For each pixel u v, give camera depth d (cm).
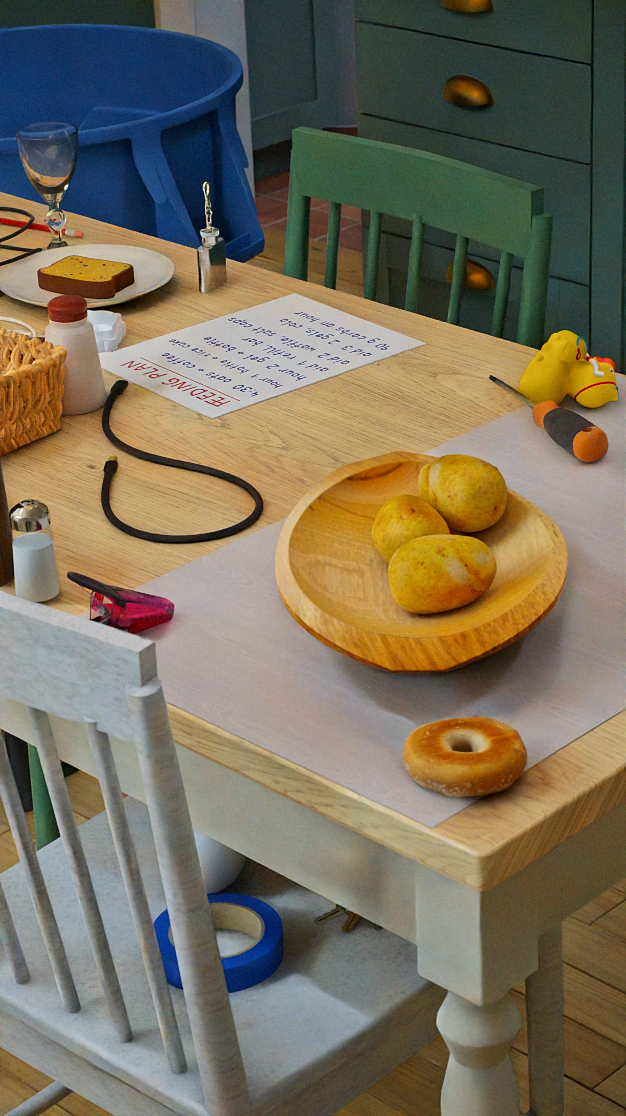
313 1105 194.6
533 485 217.3
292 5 538.2
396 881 178.0
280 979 201.6
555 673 186.0
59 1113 257.9
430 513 195.6
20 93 370.9
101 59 367.8
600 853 182.1
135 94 368.0
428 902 172.6
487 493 196.9
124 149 319.0
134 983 201.9
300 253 282.6
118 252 275.6
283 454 226.1
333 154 274.6
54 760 178.5
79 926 209.7
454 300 267.2
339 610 189.2
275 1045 193.6
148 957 183.6
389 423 231.6
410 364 245.1
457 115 372.2
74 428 233.8
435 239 384.8
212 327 256.6
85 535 212.0
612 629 192.0
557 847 177.6
